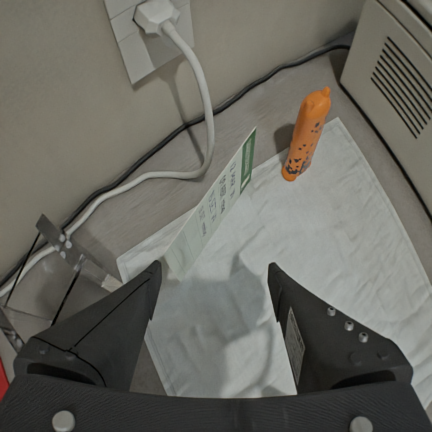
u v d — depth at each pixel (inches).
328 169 13.58
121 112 11.58
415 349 10.65
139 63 9.86
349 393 2.35
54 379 2.45
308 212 13.02
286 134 14.32
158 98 12.33
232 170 10.59
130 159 14.17
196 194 13.68
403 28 8.94
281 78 15.46
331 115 14.55
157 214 13.52
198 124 14.82
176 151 14.43
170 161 14.29
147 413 2.25
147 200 13.77
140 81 10.99
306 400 2.35
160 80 11.61
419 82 9.55
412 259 11.89
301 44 15.13
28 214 11.87
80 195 13.58
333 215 12.87
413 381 10.19
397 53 9.95
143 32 8.93
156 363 11.57
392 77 10.94
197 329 11.89
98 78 9.59
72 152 11.31
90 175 13.08
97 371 2.98
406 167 12.71
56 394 2.28
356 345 3.24
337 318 3.96
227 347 11.59
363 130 14.19
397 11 8.71
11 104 7.74
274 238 12.78
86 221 13.69
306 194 13.28
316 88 15.15
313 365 3.34
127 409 2.26
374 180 13.26
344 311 11.57
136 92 11.29
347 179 13.37
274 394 10.87
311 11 13.26
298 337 4.03
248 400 2.42
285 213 13.08
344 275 12.03
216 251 12.79
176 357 11.60
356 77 13.31
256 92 15.23
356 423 1.97
